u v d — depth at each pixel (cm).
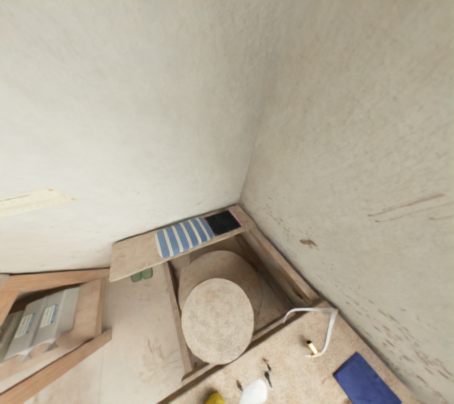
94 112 24.6
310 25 21.6
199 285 52.8
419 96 16.3
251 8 20.8
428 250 22.0
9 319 80.7
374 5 16.0
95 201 44.1
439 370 29.6
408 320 30.4
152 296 106.7
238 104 33.5
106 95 23.2
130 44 19.5
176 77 24.6
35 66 18.2
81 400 72.7
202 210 85.7
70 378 78.2
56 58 18.3
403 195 21.5
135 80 23.0
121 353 84.8
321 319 48.1
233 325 44.0
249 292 93.2
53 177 32.2
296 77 26.8
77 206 43.1
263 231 82.0
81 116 24.4
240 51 24.8
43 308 85.0
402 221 23.1
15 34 15.8
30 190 32.8
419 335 29.8
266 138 42.2
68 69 19.4
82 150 29.4
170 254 65.1
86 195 40.6
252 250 131.5
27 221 40.8
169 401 37.1
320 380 38.5
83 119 24.9
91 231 58.9
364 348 42.8
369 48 17.7
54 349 77.9
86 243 66.7
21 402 49.5
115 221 59.1
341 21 18.7
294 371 39.9
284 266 65.0
